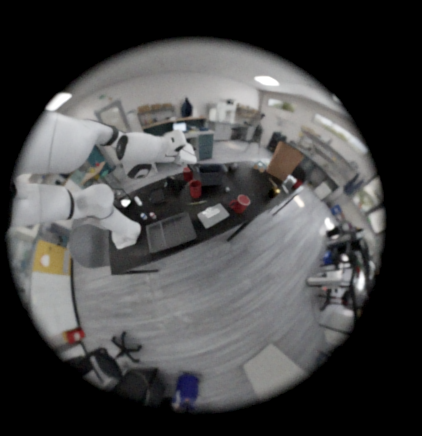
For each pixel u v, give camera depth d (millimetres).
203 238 513
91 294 855
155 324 779
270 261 1075
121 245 494
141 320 789
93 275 1007
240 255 1150
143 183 1861
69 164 65
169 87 1098
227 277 1041
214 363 488
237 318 794
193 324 794
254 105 1907
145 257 473
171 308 890
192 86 1201
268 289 912
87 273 1008
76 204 187
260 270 1039
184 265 1128
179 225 548
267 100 1473
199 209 596
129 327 716
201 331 746
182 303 920
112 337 557
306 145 1496
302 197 1626
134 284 1008
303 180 821
